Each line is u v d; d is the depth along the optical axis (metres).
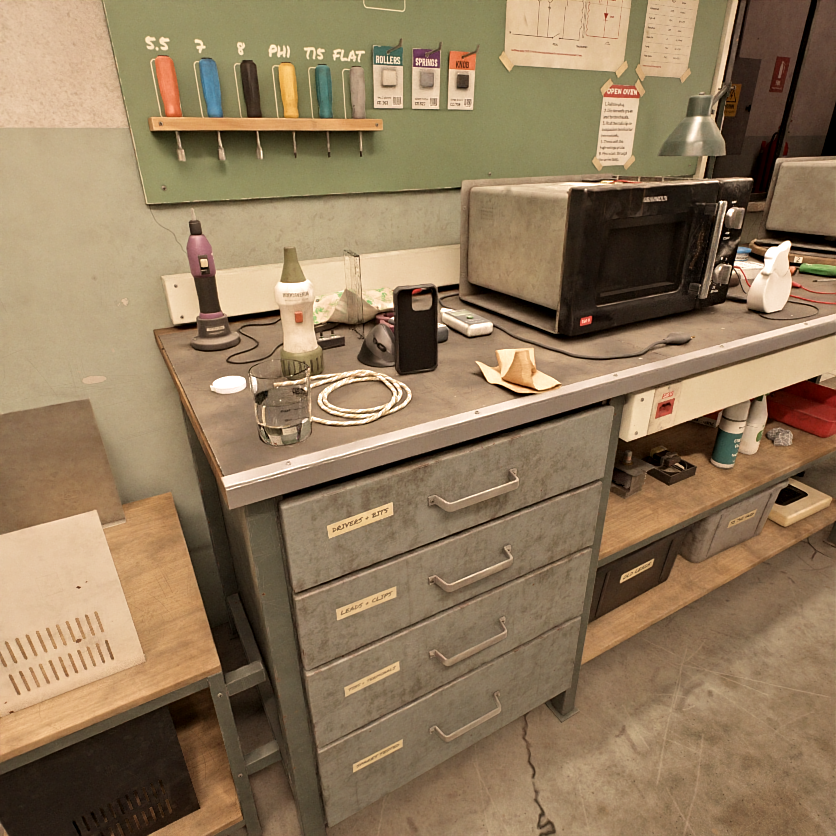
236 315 1.258
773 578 1.763
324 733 0.907
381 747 0.999
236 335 1.114
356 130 1.223
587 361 0.994
